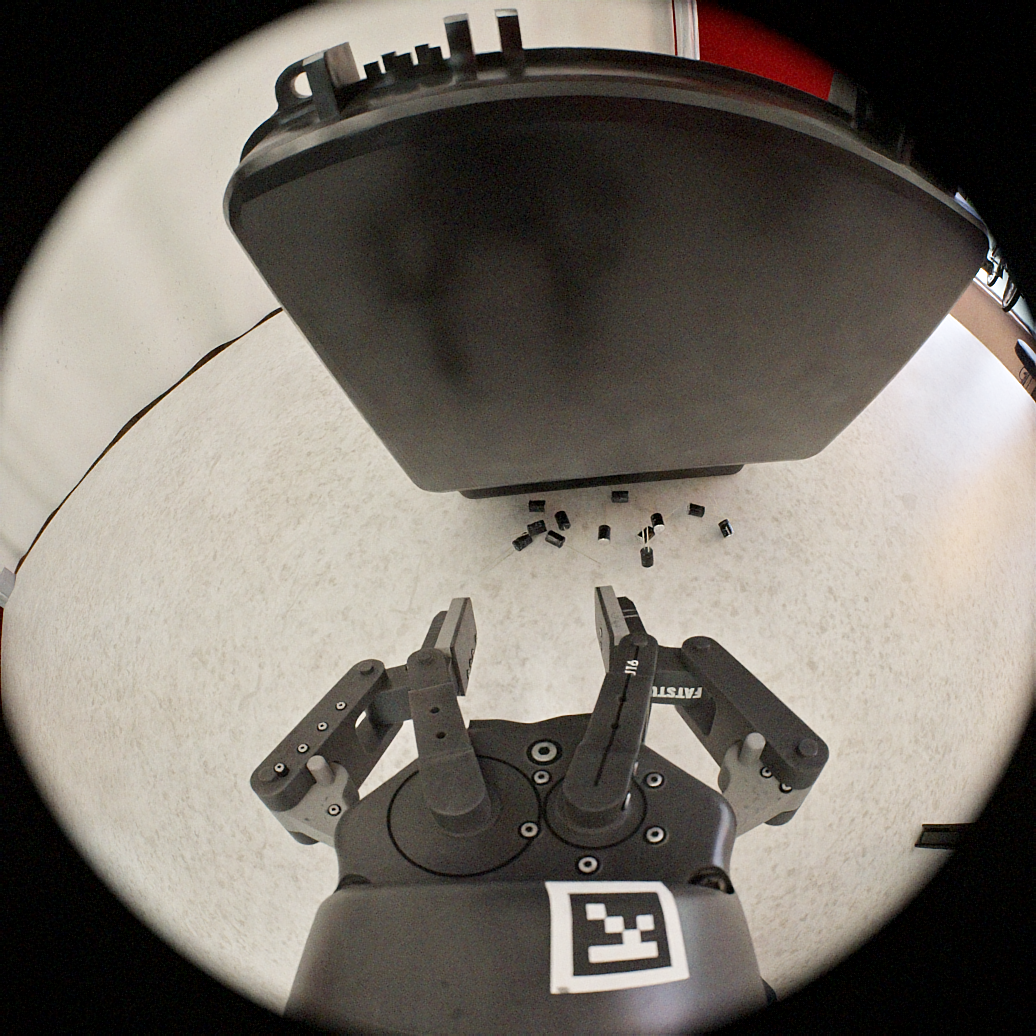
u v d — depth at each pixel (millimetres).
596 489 280
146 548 305
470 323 95
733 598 228
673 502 268
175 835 162
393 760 201
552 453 164
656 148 50
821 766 58
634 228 69
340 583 264
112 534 326
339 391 375
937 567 206
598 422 144
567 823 62
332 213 59
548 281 83
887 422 286
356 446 330
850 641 198
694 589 235
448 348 103
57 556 328
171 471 359
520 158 54
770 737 70
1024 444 243
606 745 74
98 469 408
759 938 110
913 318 77
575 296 88
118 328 348
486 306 90
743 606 225
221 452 358
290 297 77
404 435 142
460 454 160
